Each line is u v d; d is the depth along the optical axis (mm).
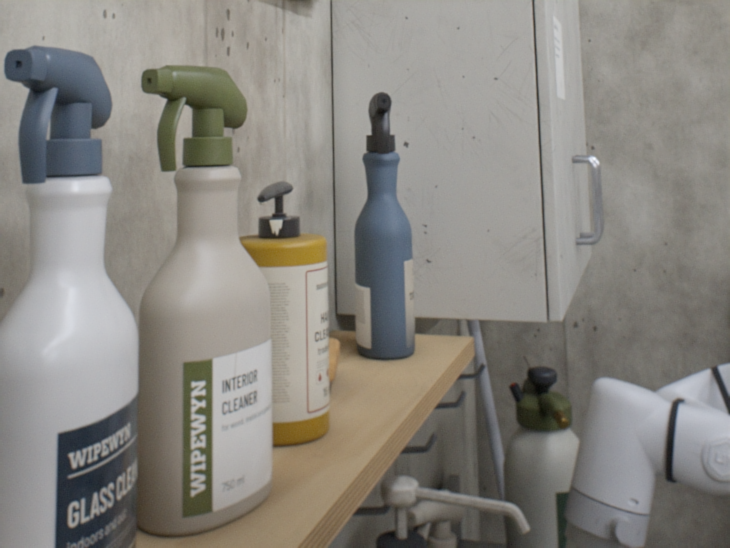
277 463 655
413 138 1119
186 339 551
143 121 721
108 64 679
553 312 1045
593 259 1887
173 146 575
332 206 1136
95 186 468
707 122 1855
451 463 1677
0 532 412
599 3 1948
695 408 892
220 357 560
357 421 748
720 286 1810
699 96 1865
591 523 866
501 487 1724
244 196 892
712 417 883
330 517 574
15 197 570
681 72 1881
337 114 1152
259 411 585
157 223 732
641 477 872
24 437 416
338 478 624
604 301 1871
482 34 1109
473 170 1092
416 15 1137
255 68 936
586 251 1480
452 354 970
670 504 1788
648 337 1837
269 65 971
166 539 534
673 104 1878
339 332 1090
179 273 568
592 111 1925
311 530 543
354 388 846
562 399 1441
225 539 533
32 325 433
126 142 696
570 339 1881
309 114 1078
